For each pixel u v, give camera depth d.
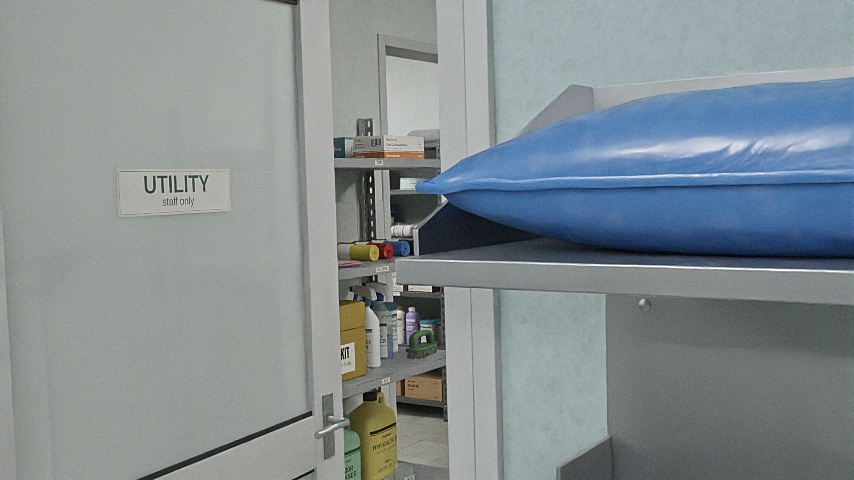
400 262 0.417
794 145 0.335
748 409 0.546
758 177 0.338
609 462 0.593
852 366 0.513
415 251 0.430
